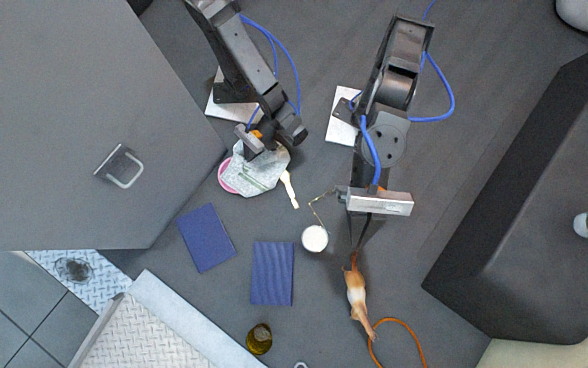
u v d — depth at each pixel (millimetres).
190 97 663
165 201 874
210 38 753
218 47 786
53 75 384
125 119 538
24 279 1533
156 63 518
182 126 707
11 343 1480
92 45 403
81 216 600
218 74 1086
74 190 539
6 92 351
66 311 1506
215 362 926
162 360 959
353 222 502
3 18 307
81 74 415
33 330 1491
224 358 928
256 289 959
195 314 950
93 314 1504
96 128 495
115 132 537
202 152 881
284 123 822
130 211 745
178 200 946
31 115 392
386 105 454
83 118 462
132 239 846
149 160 679
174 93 608
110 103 488
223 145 979
